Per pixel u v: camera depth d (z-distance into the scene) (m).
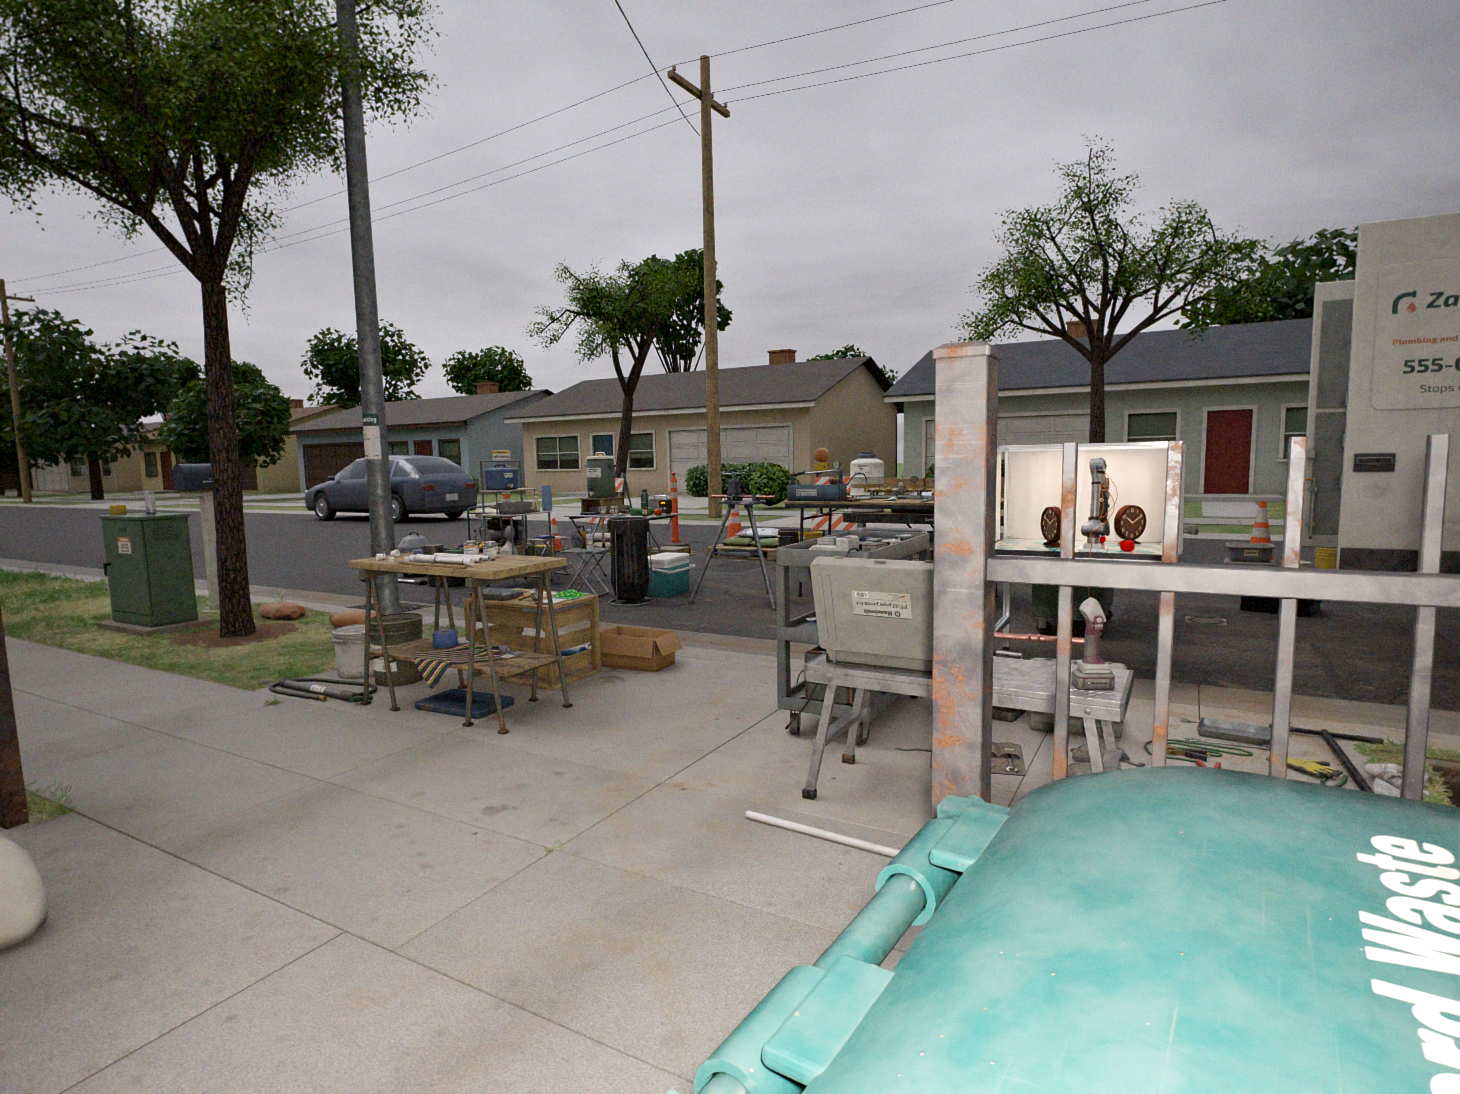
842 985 0.432
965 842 0.588
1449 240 4.100
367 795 3.041
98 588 8.598
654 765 3.284
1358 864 0.457
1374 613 6.002
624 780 3.136
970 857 0.566
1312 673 4.455
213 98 5.698
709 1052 1.688
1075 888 0.457
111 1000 1.887
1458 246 4.086
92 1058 1.700
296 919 2.215
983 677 1.049
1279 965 0.370
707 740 3.562
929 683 2.662
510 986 1.914
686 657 5.058
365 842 2.661
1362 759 3.181
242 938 2.129
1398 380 4.262
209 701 4.309
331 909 2.262
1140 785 0.594
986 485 1.018
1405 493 4.304
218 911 2.261
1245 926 0.401
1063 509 1.017
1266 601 6.096
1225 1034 0.328
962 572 1.041
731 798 2.950
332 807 2.940
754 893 2.303
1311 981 0.358
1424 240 4.149
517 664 3.874
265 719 3.982
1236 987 0.356
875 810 2.825
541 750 3.480
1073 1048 0.329
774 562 9.631
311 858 2.559
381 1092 1.596
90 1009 1.856
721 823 2.750
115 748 3.606
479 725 3.828
